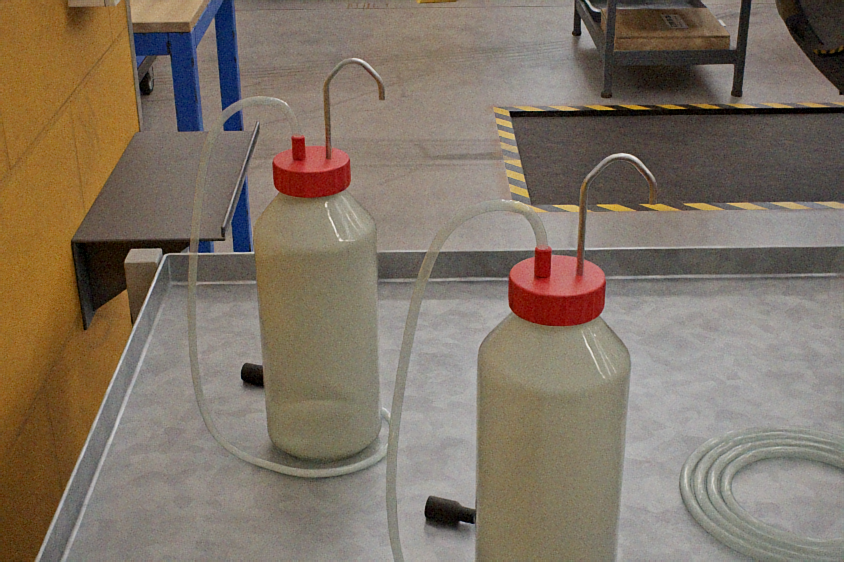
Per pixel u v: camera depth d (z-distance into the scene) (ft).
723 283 3.768
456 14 18.427
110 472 2.901
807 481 2.839
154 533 2.692
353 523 2.716
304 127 13.847
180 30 6.909
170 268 3.786
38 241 3.615
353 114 14.242
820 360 3.339
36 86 3.616
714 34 14.566
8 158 3.357
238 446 2.994
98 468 2.912
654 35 14.554
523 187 12.144
